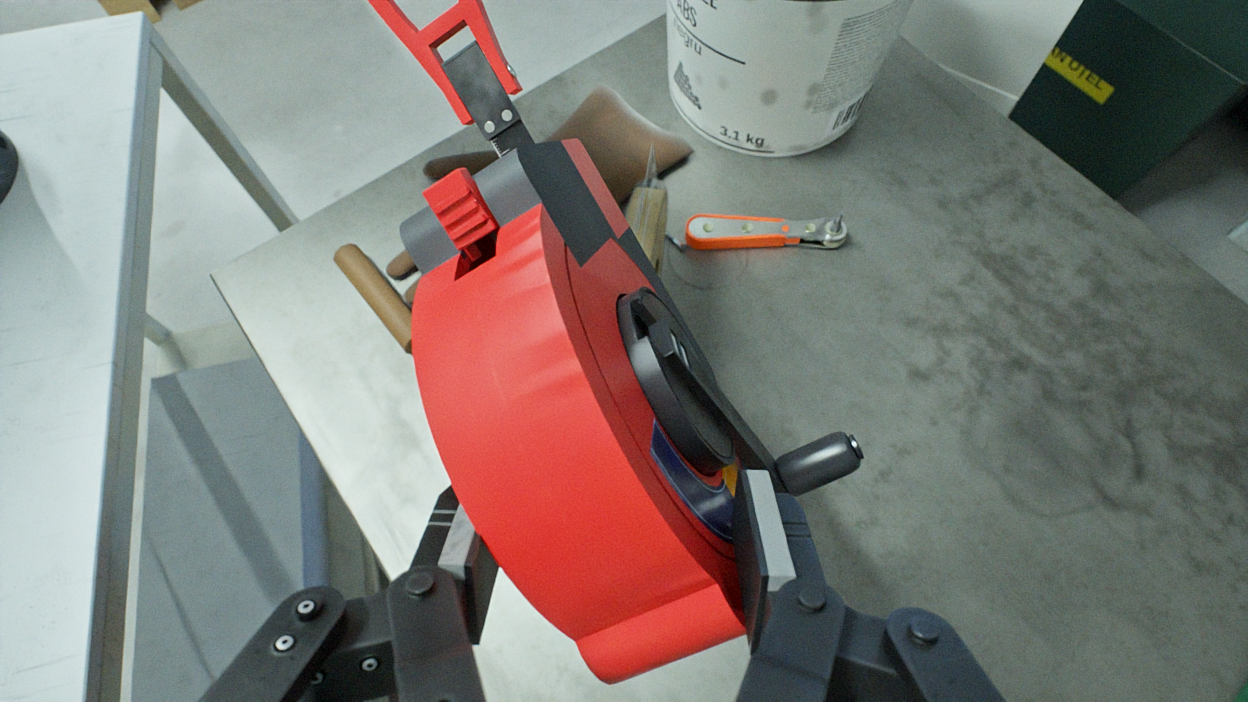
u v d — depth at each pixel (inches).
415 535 18.34
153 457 44.17
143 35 30.51
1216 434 18.86
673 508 5.78
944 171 22.58
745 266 21.35
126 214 26.54
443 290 6.38
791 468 8.86
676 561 5.66
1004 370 19.76
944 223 21.78
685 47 20.84
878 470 18.71
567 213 7.15
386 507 18.66
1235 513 18.01
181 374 46.44
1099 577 17.48
